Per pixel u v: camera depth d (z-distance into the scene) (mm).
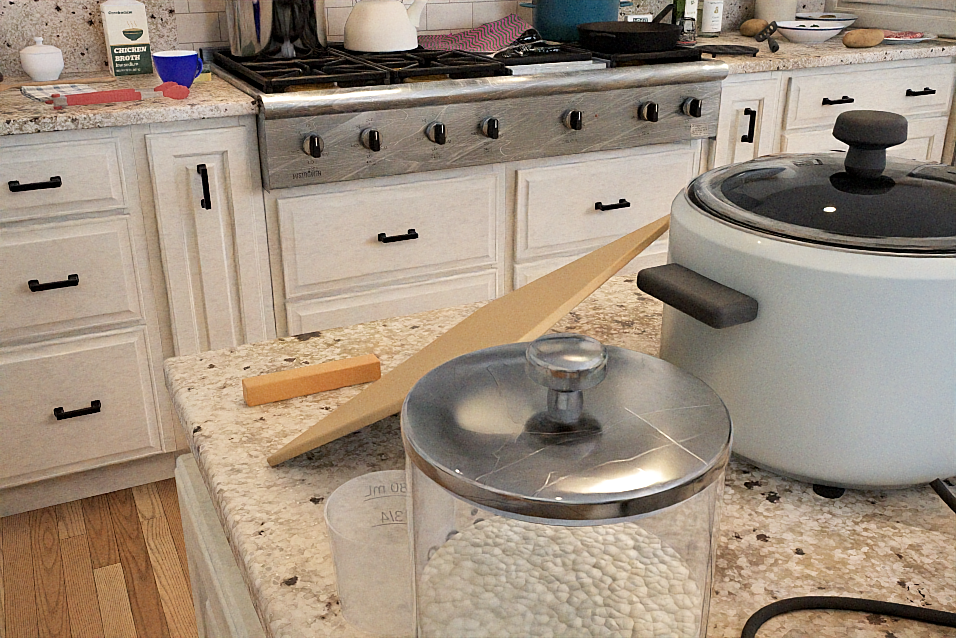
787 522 575
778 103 2652
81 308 1981
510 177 2353
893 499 597
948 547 551
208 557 653
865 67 2750
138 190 1969
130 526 2128
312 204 2131
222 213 2052
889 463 560
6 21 2267
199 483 727
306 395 732
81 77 2284
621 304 906
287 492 607
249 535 564
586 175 2426
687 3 2945
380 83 2139
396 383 640
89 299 1982
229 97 2010
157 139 1929
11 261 1888
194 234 2039
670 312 643
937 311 521
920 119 2905
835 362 544
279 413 705
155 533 2103
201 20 2469
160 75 2076
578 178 2418
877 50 2730
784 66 2566
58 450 2066
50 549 2050
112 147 1902
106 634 1803
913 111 2881
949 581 523
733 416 594
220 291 2103
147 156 1950
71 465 2096
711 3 2996
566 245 2482
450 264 2346
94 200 1920
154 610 1866
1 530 2115
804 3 3314
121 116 1868
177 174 1982
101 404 2072
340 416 633
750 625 481
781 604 496
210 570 641
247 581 546
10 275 1896
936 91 2885
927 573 529
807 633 485
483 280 2405
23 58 2202
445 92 2109
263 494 605
